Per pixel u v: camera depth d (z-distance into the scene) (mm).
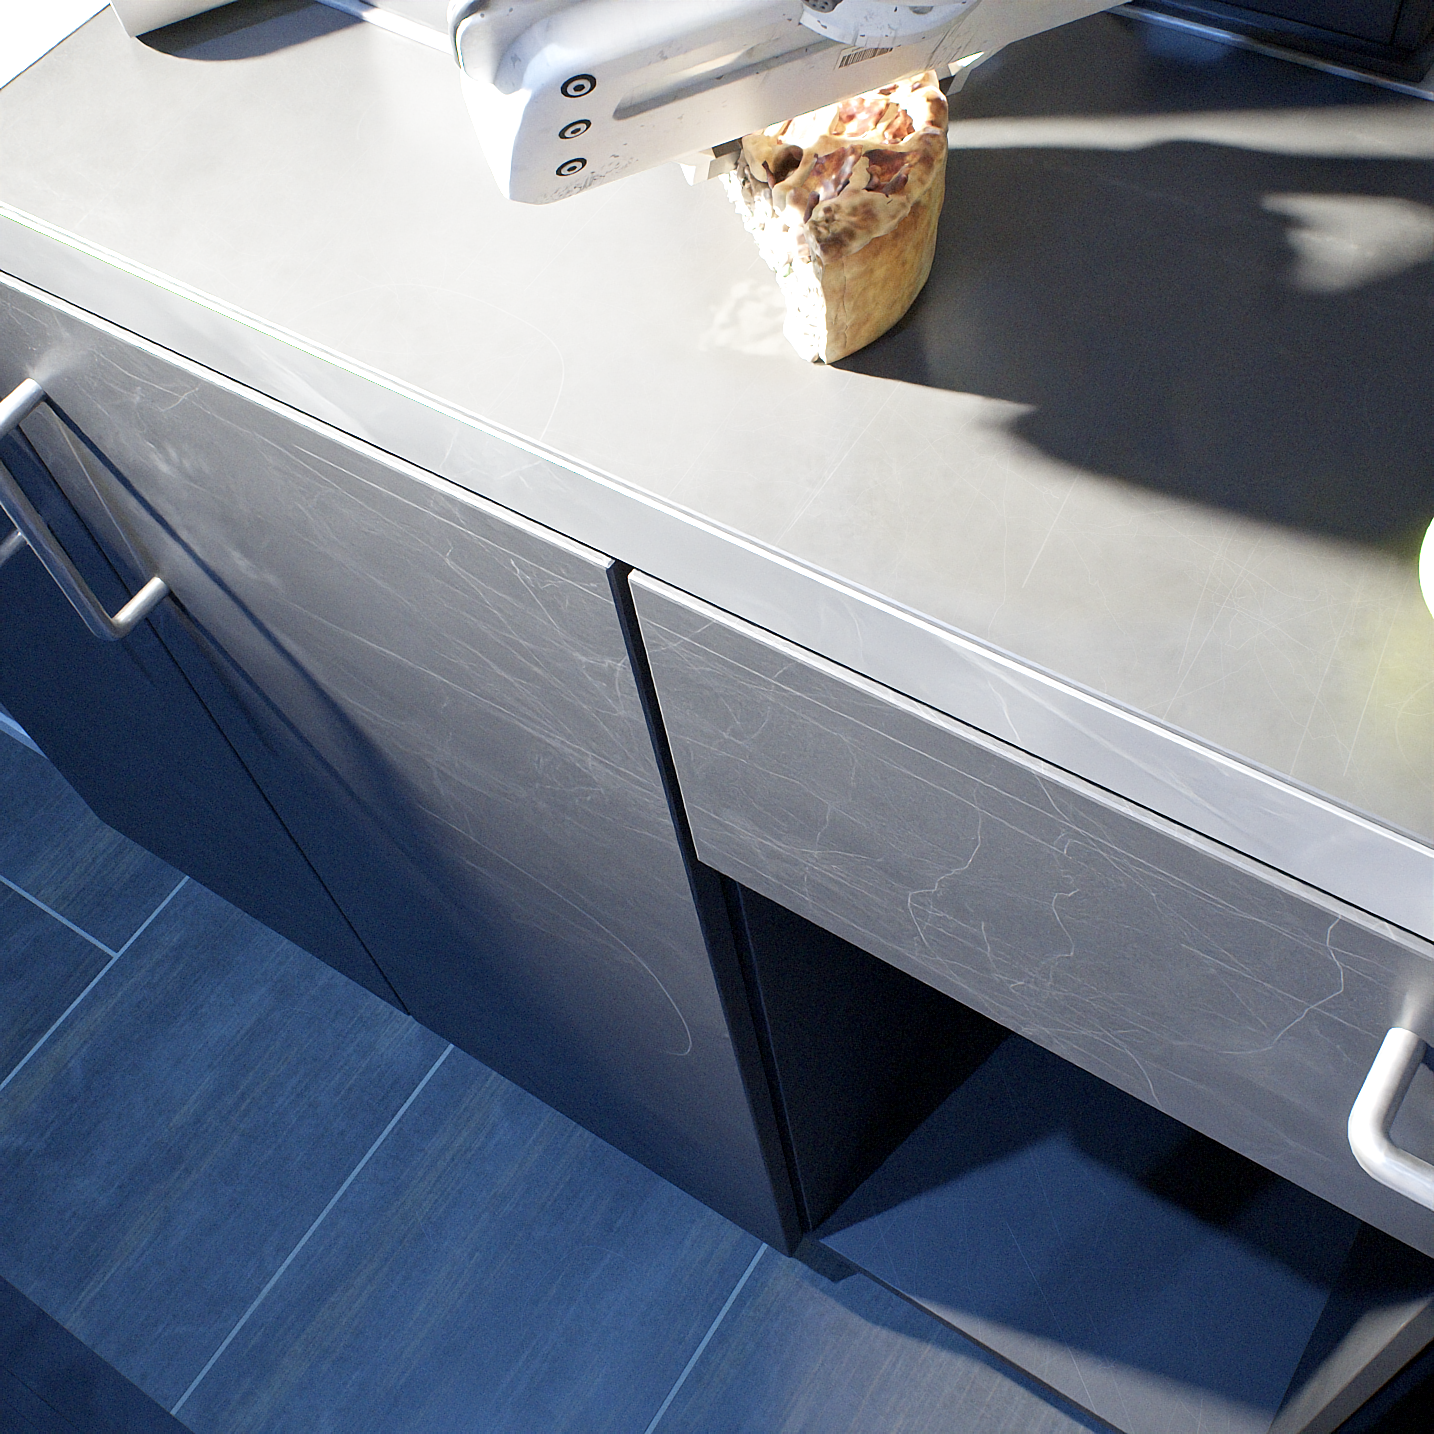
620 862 688
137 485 675
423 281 508
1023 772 441
